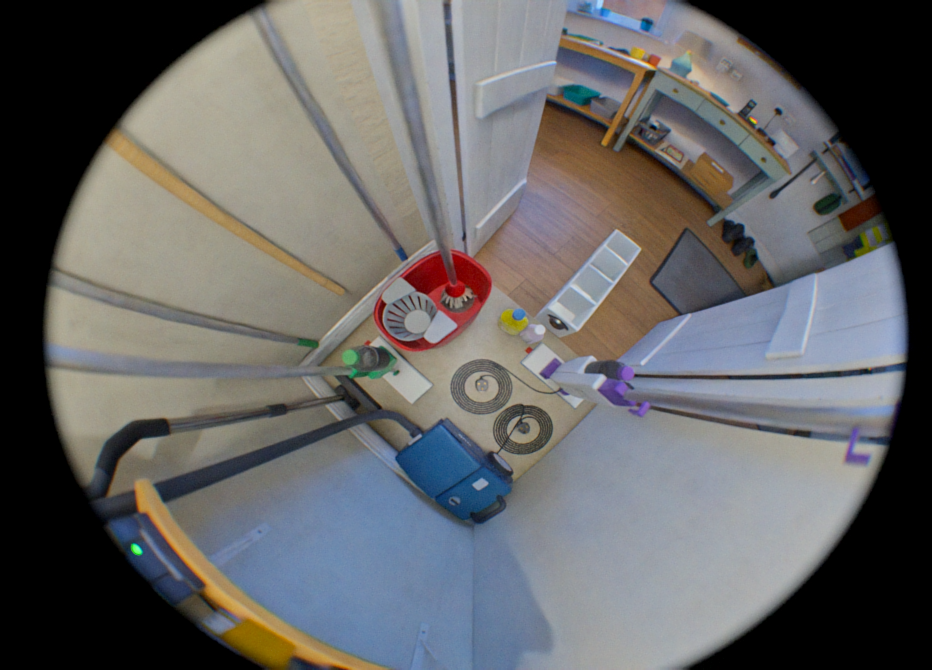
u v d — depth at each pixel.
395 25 0.061
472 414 0.971
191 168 0.145
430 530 0.614
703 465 0.330
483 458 0.834
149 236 0.148
